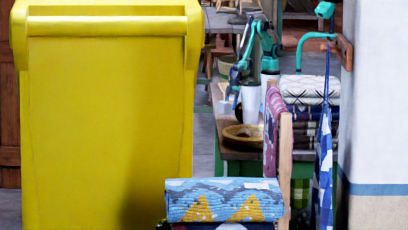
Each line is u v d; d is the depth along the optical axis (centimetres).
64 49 459.5
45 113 463.9
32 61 459.1
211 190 355.5
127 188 473.8
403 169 349.8
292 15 1348.3
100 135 468.1
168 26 449.5
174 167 474.1
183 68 466.1
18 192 694.7
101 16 449.0
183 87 467.6
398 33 342.0
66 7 456.2
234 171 491.2
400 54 343.2
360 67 344.0
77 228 475.0
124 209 475.5
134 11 459.4
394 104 346.0
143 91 466.3
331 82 507.9
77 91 463.5
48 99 462.9
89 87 463.7
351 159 350.8
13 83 683.4
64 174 469.8
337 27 1383.1
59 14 456.4
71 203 472.6
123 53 462.3
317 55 1187.1
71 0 466.9
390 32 341.9
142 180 473.8
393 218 352.6
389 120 346.8
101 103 465.5
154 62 464.4
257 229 351.0
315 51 1210.9
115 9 458.4
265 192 355.5
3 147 689.6
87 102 464.8
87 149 468.7
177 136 471.6
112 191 473.4
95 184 472.0
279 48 591.3
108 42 460.8
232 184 362.6
